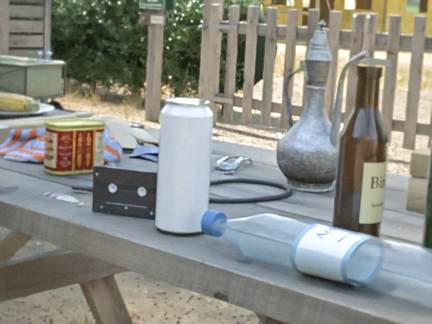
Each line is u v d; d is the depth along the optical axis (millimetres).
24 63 7543
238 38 8288
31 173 1480
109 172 1223
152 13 7745
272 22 7190
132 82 9158
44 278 2232
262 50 8262
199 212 1136
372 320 890
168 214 1131
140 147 1726
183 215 1128
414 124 6442
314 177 1443
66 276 2285
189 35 8493
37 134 1678
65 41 9804
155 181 1206
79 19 9589
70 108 8468
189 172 1119
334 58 6836
